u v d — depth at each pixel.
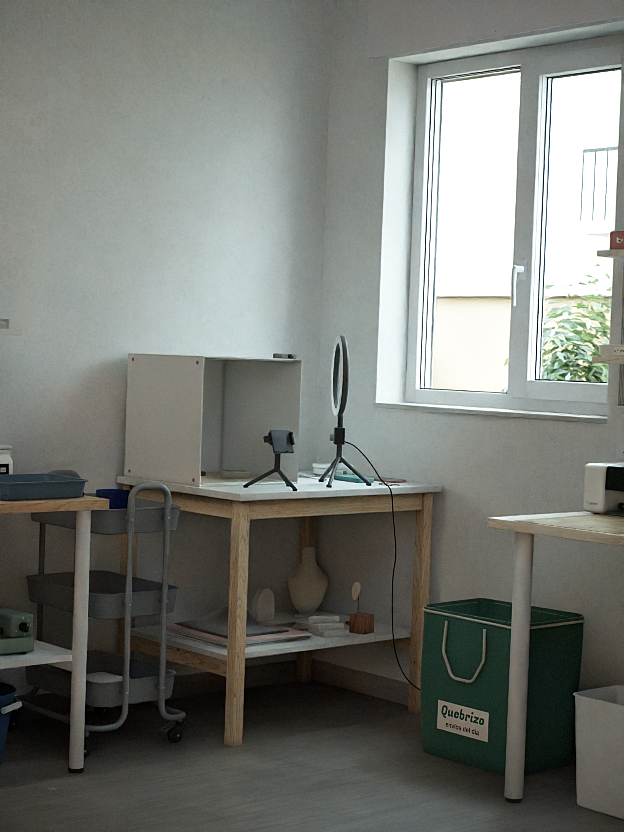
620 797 4.114
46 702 5.008
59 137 4.942
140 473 5.061
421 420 5.332
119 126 5.088
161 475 4.977
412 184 5.557
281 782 4.353
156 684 4.663
